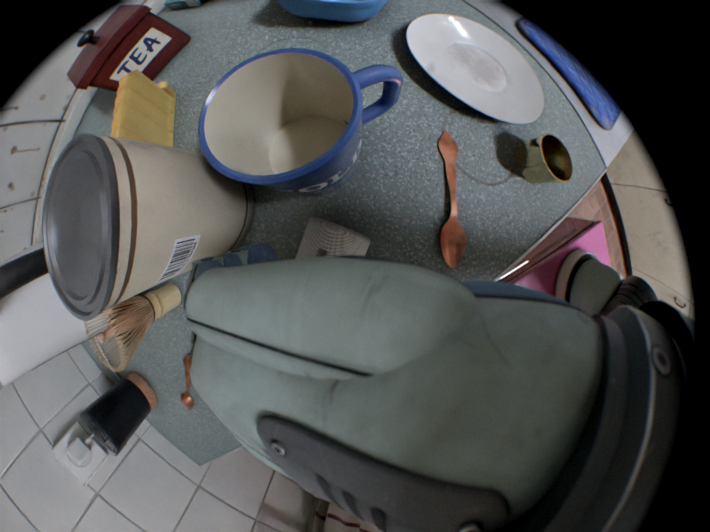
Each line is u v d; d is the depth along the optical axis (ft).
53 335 0.484
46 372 0.835
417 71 0.310
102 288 0.265
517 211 0.434
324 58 0.178
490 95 0.268
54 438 0.707
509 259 0.505
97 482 0.794
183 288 0.762
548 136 0.217
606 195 1.287
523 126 0.291
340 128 0.441
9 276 0.209
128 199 0.218
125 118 0.270
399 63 0.308
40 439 0.620
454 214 0.481
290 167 0.514
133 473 1.013
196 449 1.266
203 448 1.234
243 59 0.353
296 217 0.593
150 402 1.054
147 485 1.034
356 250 0.485
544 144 0.262
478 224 0.491
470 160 0.414
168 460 1.251
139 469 1.060
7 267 0.200
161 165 0.265
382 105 0.328
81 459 0.717
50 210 0.216
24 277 0.259
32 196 0.495
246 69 0.205
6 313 0.276
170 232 0.329
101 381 1.167
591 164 0.218
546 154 0.287
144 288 0.379
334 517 1.550
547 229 0.419
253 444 0.164
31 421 0.614
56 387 0.863
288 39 0.303
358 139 0.298
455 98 0.327
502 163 0.384
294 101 0.353
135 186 0.223
